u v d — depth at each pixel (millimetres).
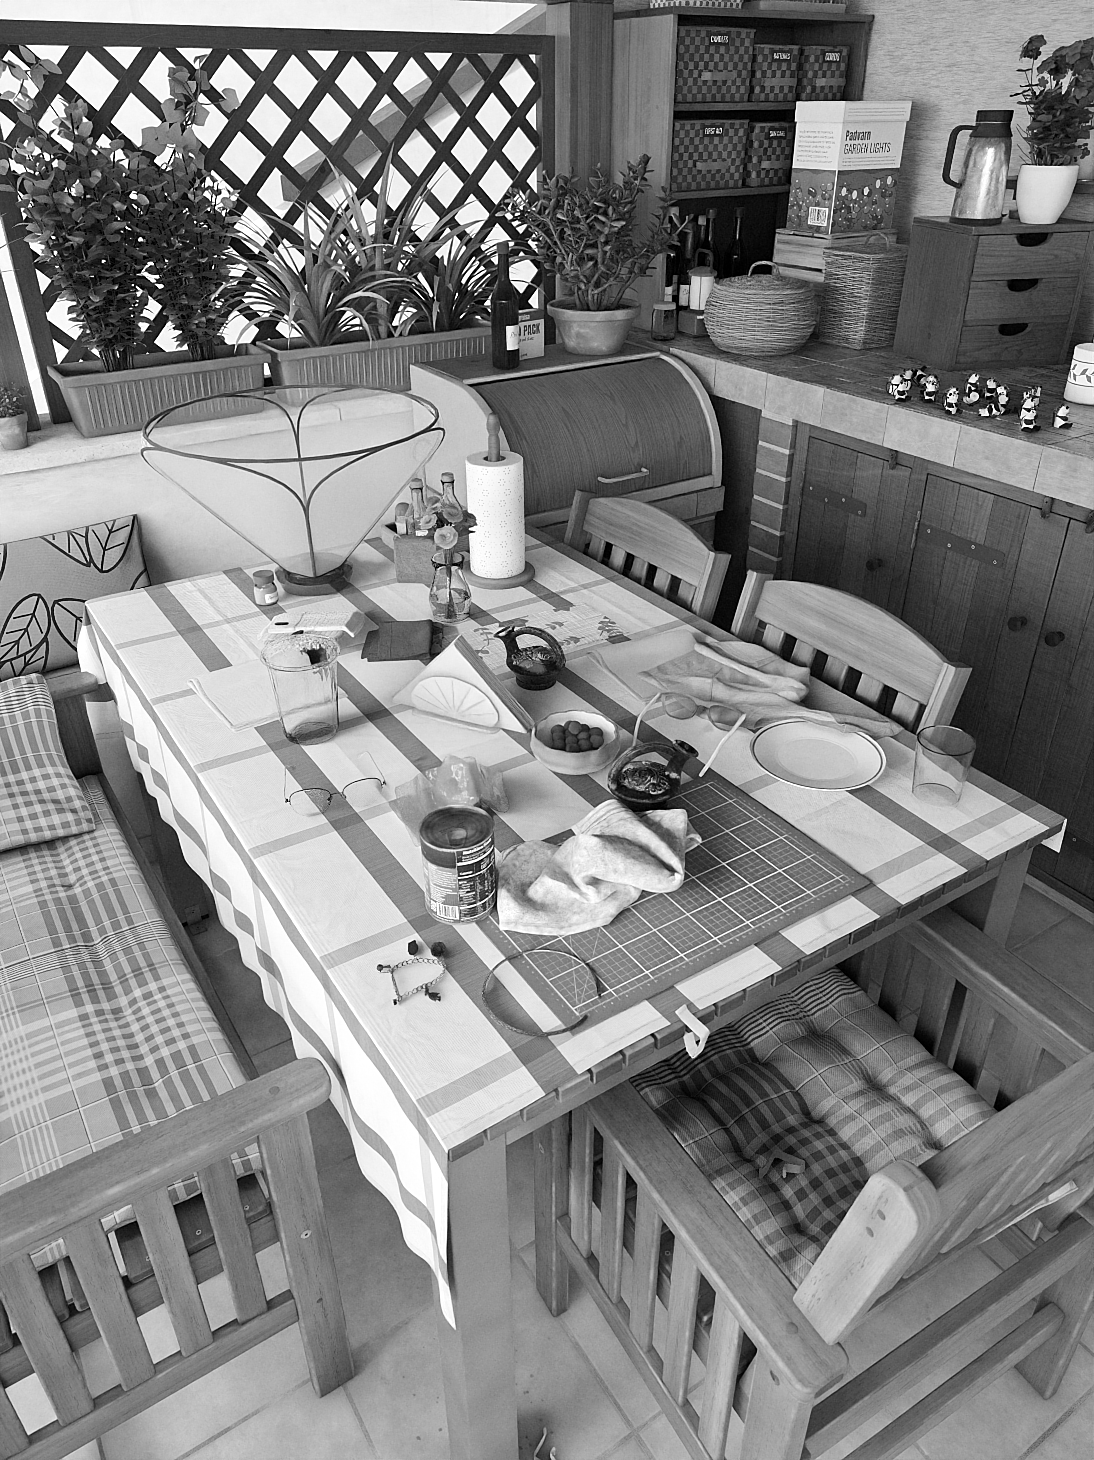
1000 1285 1247
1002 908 1495
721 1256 1037
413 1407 1512
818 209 2982
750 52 2930
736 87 2955
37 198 2265
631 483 2734
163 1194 1186
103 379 2448
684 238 3394
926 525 2450
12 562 2406
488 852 1207
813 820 1416
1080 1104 914
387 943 1213
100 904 1742
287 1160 1263
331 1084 1238
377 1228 1752
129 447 2506
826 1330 958
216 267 2549
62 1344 1200
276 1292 1659
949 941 1422
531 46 2870
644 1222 1216
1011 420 2267
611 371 2796
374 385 2841
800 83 3094
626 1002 1128
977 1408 1507
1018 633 2327
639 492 2750
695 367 2900
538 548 2283
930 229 2670
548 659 1715
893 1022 1501
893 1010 1588
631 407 2729
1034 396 2343
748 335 2800
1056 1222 1355
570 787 1488
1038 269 2591
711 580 1990
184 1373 1334
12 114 2328
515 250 3111
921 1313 1625
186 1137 1159
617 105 3009
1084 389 2360
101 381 2448
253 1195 1333
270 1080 1226
